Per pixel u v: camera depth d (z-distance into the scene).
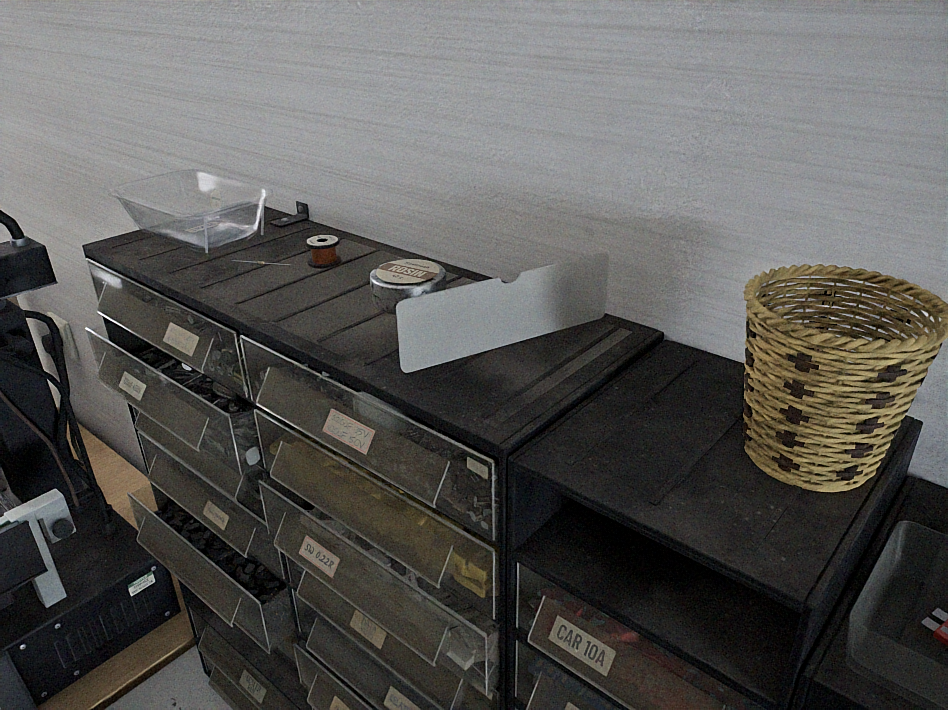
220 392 0.657
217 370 0.623
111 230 1.085
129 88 0.890
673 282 0.501
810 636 0.320
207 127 0.810
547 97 0.511
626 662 0.415
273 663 0.830
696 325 0.502
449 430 0.425
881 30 0.370
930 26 0.356
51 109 1.062
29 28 1.008
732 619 0.383
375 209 0.676
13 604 0.925
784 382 0.347
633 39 0.455
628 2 0.448
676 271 0.496
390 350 0.497
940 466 0.431
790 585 0.317
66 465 1.074
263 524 0.707
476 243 0.608
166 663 1.009
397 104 0.608
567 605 0.448
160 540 0.811
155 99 0.860
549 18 0.487
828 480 0.366
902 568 0.376
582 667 0.435
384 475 0.494
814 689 0.322
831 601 0.341
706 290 0.487
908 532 0.399
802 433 0.356
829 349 0.325
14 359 0.875
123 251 0.674
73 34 0.932
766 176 0.433
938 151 0.373
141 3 0.803
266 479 0.673
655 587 0.403
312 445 0.587
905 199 0.391
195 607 0.903
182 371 0.708
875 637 0.339
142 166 0.945
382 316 0.546
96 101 0.960
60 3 0.923
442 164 0.600
